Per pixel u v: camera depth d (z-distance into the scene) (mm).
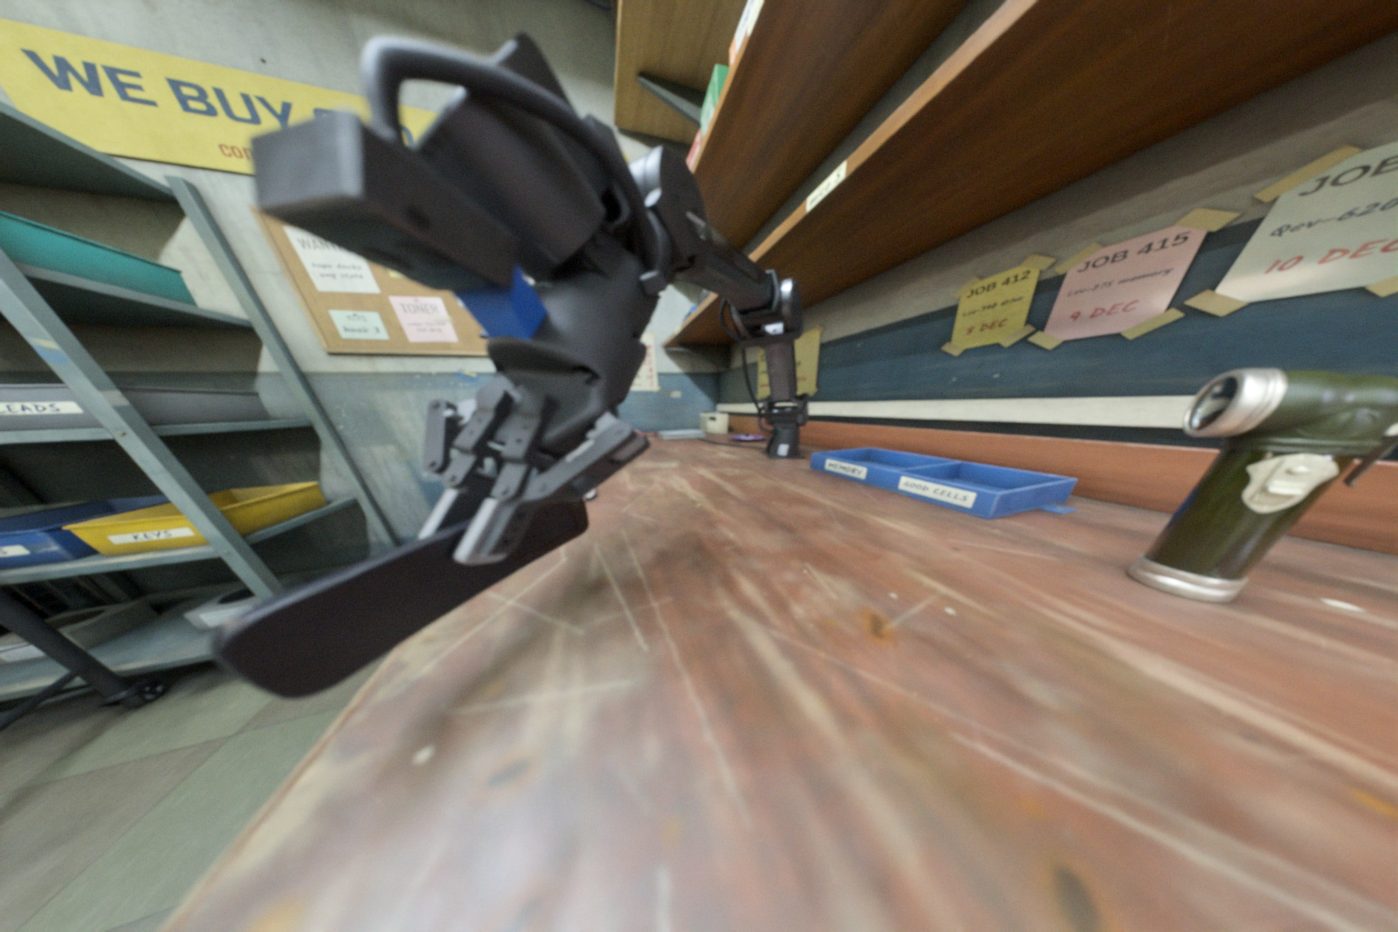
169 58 658
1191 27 187
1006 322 396
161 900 422
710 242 213
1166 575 178
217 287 805
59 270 541
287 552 1082
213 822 502
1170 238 278
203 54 674
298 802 95
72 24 617
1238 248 252
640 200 124
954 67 210
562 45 833
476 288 104
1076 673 130
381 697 129
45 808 527
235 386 885
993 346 415
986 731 109
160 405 633
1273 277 240
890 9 379
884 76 458
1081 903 72
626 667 140
